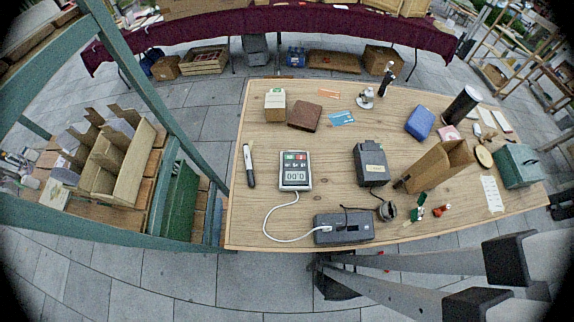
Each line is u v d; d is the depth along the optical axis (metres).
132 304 0.833
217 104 1.660
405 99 0.682
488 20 4.207
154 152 0.427
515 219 1.033
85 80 2.193
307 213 0.476
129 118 0.387
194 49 1.929
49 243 0.937
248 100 0.665
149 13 1.402
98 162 0.306
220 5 1.153
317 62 1.895
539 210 1.033
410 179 0.484
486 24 4.116
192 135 1.497
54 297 0.726
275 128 0.603
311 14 1.235
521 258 0.098
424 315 0.154
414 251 1.032
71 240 0.987
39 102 2.088
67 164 0.408
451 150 0.417
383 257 0.432
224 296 0.932
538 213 1.020
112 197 0.293
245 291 0.955
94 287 0.840
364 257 0.557
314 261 1.042
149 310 0.832
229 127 1.528
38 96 2.223
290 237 0.447
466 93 0.485
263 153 0.560
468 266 0.170
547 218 0.976
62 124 1.685
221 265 1.028
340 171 0.531
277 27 1.348
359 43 2.242
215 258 1.049
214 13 1.187
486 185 0.487
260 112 0.636
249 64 1.864
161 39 1.315
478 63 2.073
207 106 1.653
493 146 0.574
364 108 0.648
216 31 1.331
